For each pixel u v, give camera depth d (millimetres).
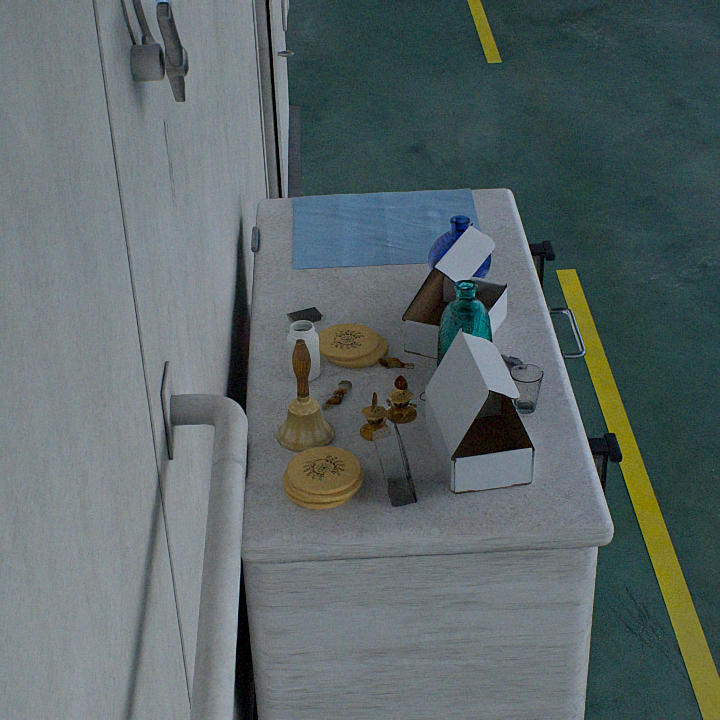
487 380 1793
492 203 2570
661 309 3404
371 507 1820
